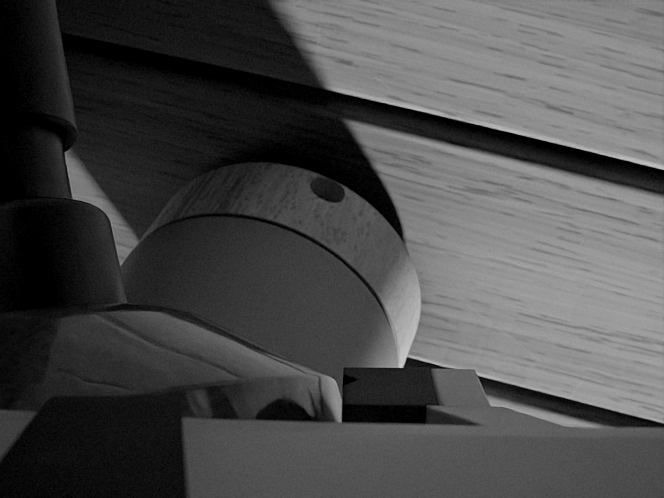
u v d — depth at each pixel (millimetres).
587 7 290
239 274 292
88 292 136
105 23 336
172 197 366
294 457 67
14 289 130
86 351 115
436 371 122
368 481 64
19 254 131
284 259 301
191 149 353
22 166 140
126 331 121
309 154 341
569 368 360
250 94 336
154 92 344
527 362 364
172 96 343
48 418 67
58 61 148
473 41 305
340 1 310
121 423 66
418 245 349
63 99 147
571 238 332
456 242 345
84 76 348
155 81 342
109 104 352
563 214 328
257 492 62
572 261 337
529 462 67
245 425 74
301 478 64
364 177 341
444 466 66
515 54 304
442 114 322
